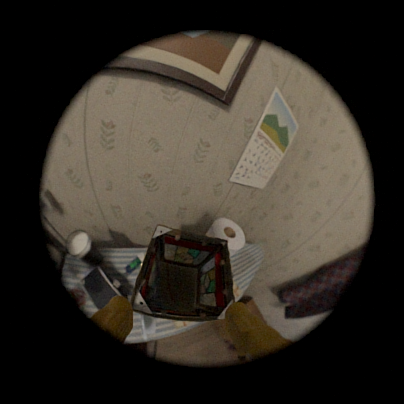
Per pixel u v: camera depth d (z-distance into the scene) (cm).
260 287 58.7
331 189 29.1
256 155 35.3
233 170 37.6
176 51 7.0
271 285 51.5
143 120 16.4
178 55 7.8
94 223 25.5
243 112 23.0
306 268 35.0
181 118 19.7
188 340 38.3
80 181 15.6
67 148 8.9
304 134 37.9
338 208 25.4
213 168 33.6
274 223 60.0
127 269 24.2
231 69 12.5
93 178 17.7
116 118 12.9
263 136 30.2
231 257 48.1
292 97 20.9
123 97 10.7
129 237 39.1
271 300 46.8
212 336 45.7
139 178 25.3
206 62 10.4
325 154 30.0
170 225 44.8
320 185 34.7
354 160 15.7
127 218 32.0
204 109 19.8
